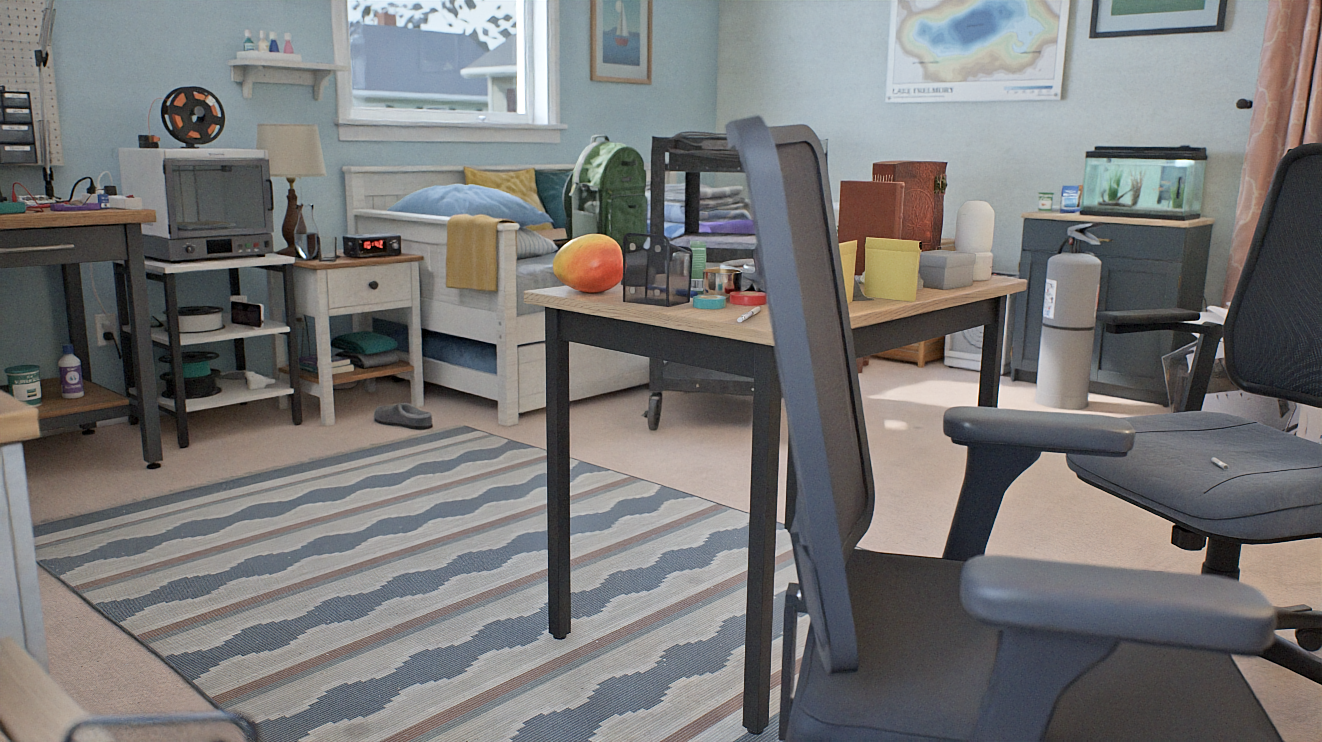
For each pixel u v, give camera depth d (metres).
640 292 1.977
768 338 1.669
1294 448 2.057
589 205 4.313
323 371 3.798
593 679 2.053
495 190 4.223
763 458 1.752
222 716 0.543
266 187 3.654
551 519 2.159
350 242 3.895
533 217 4.212
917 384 4.637
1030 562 0.928
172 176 3.412
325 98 4.258
